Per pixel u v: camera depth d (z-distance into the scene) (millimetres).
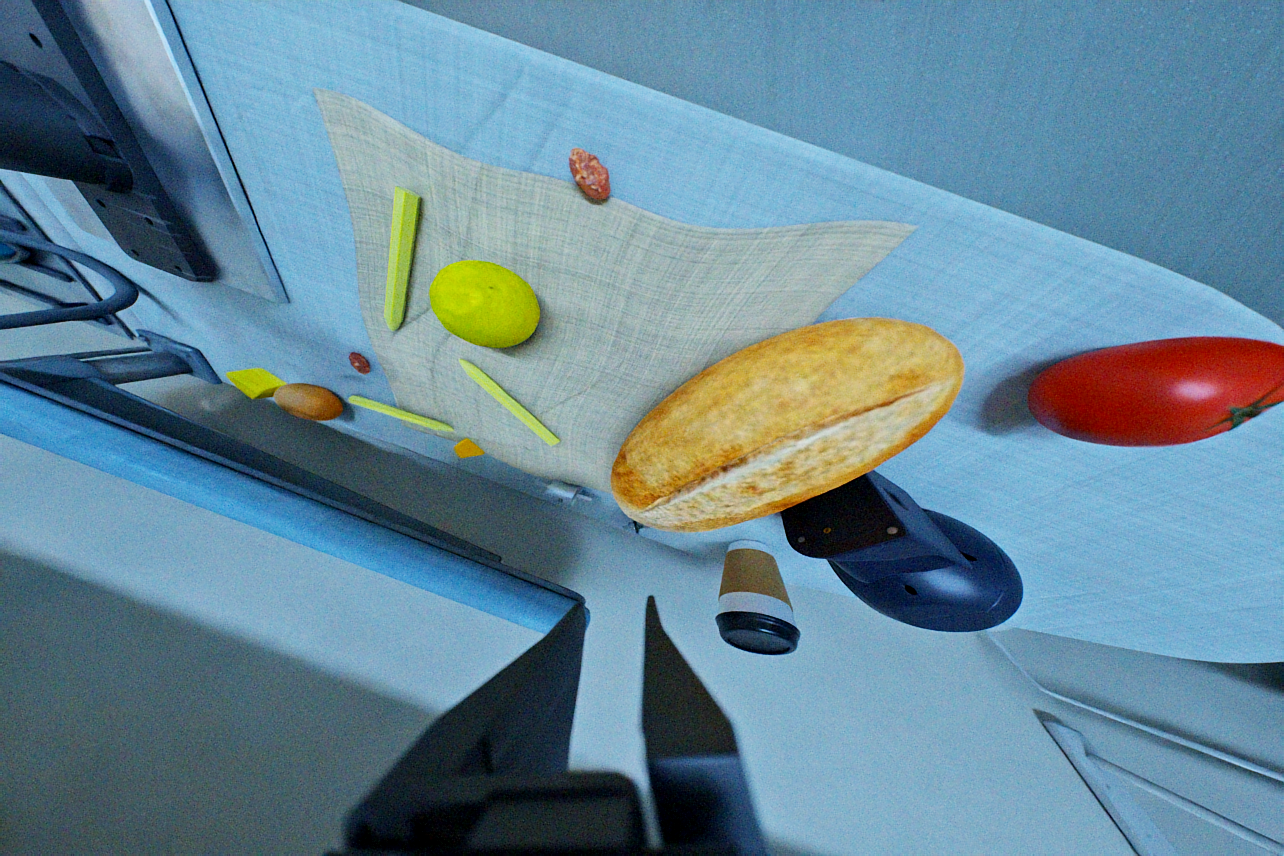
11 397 231
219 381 368
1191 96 530
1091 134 579
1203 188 587
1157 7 489
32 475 267
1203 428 117
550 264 185
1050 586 255
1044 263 134
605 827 51
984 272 140
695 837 57
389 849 58
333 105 160
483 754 71
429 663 241
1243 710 486
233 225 213
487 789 59
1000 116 591
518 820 54
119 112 181
